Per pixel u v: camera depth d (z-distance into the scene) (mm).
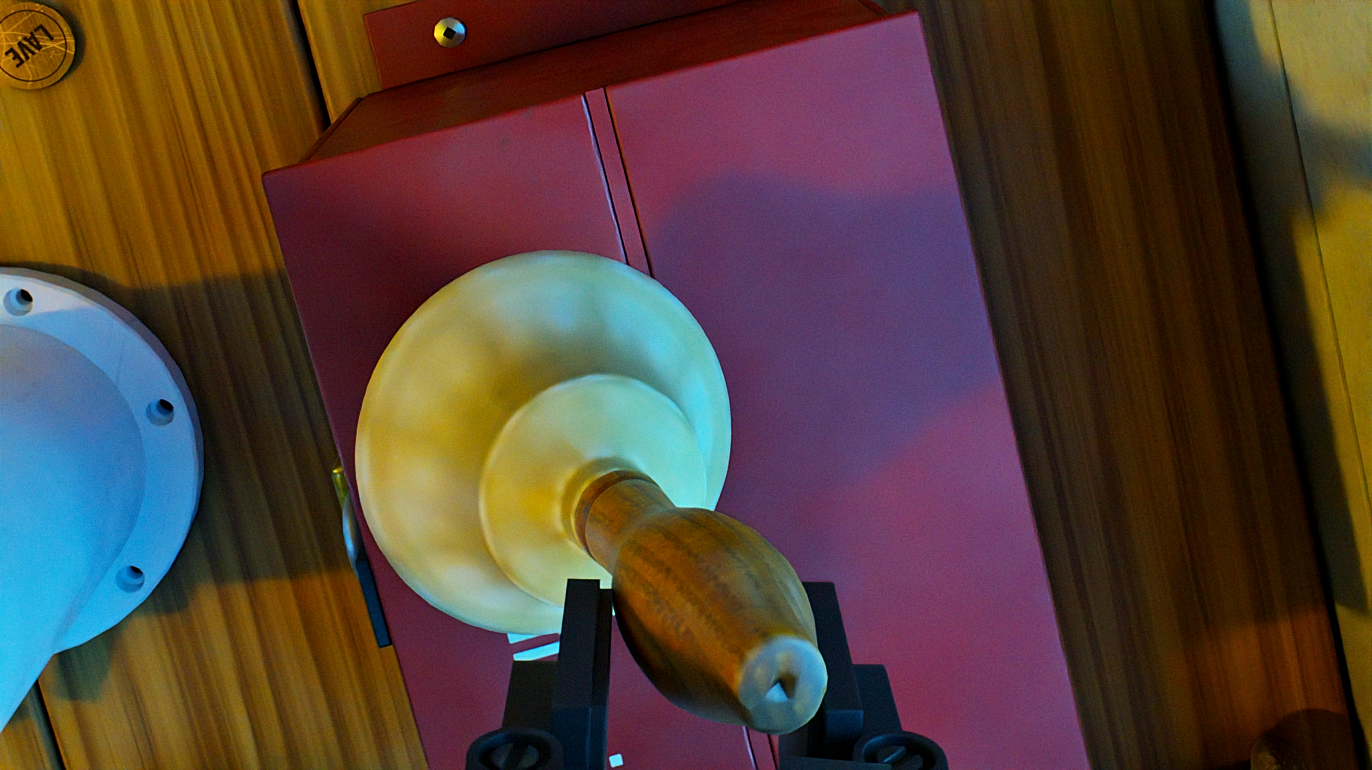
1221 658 568
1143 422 556
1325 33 460
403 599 408
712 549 230
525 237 401
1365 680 563
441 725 413
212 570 529
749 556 229
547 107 399
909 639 423
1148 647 565
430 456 331
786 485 415
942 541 421
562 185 401
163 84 511
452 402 331
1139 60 542
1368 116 445
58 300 505
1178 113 545
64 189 511
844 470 416
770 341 410
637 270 366
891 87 407
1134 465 557
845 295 411
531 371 322
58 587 431
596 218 403
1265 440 561
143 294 517
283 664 535
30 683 423
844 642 231
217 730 535
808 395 413
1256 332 557
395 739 541
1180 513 561
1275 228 541
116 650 529
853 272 411
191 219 516
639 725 418
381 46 513
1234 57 540
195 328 520
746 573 224
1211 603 566
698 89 402
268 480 528
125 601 517
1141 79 543
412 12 512
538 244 402
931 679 425
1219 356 556
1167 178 547
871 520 418
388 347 349
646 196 403
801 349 411
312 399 526
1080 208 546
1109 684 565
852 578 419
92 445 475
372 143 418
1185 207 549
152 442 512
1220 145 548
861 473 417
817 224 408
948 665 425
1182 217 549
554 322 341
